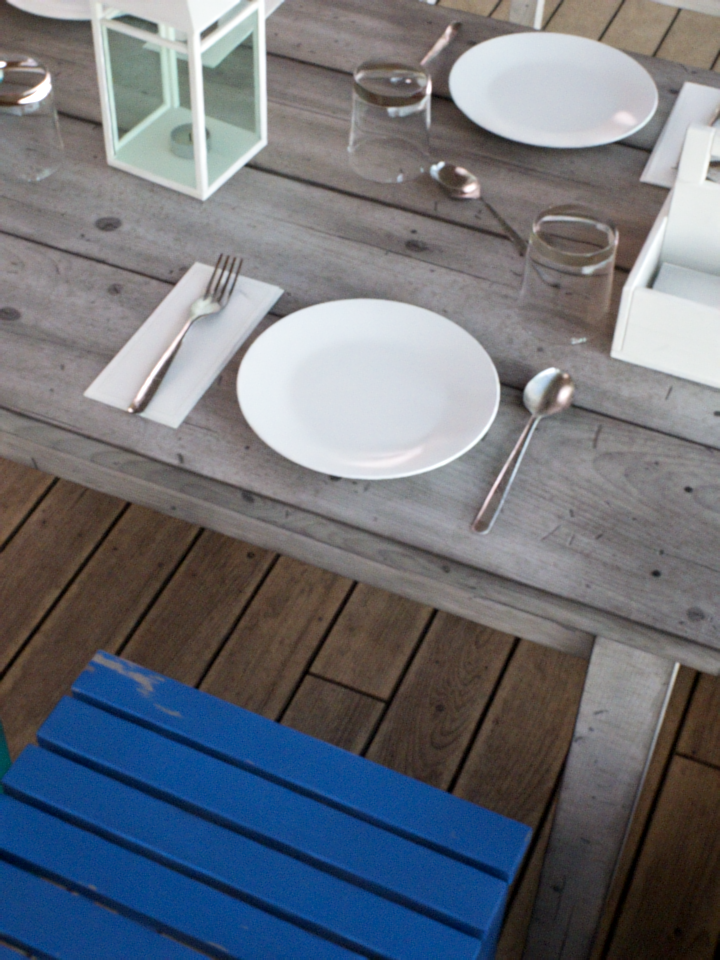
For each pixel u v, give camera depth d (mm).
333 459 1156
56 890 1242
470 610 1224
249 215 1391
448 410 1206
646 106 1505
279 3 1652
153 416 1199
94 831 1299
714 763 1890
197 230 1373
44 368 1237
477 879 1261
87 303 1295
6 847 1270
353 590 2085
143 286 1313
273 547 1273
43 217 1380
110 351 1253
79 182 1419
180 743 1365
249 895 1250
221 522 1279
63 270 1325
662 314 1216
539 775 1871
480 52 1566
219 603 2043
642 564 1110
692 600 1088
